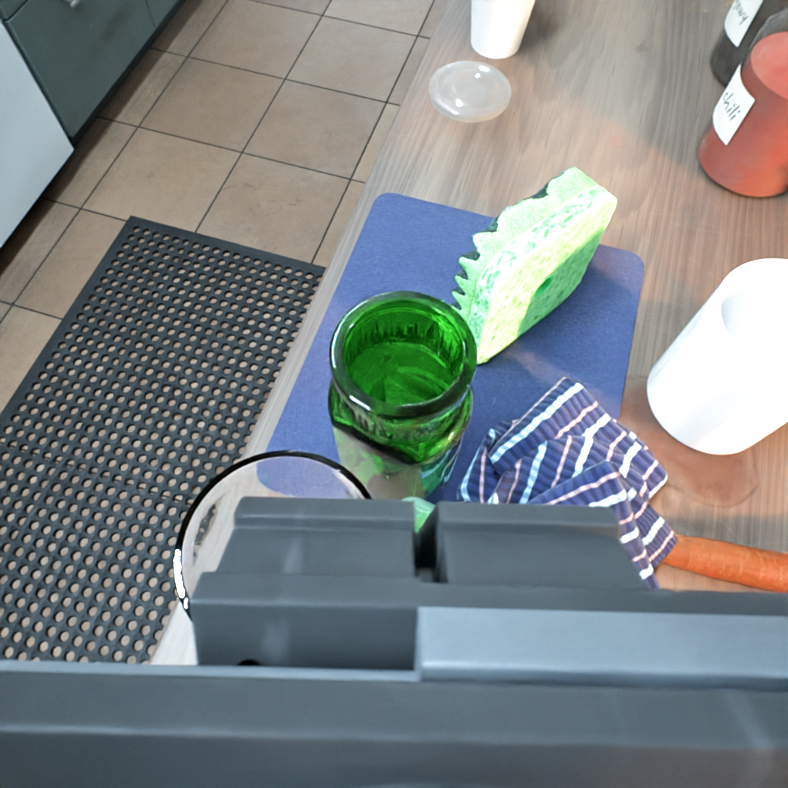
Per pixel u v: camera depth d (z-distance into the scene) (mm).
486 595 68
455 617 65
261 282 1567
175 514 1294
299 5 2060
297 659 69
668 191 490
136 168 1733
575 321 431
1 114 1412
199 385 1428
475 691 56
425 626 63
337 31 2003
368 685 56
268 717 53
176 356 1461
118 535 1284
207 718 52
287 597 67
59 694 54
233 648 68
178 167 1736
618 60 558
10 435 1368
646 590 70
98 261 1591
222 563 77
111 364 1448
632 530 329
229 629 67
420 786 53
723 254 463
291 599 67
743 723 54
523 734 52
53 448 1355
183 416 1393
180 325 1498
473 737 52
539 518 86
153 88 1876
